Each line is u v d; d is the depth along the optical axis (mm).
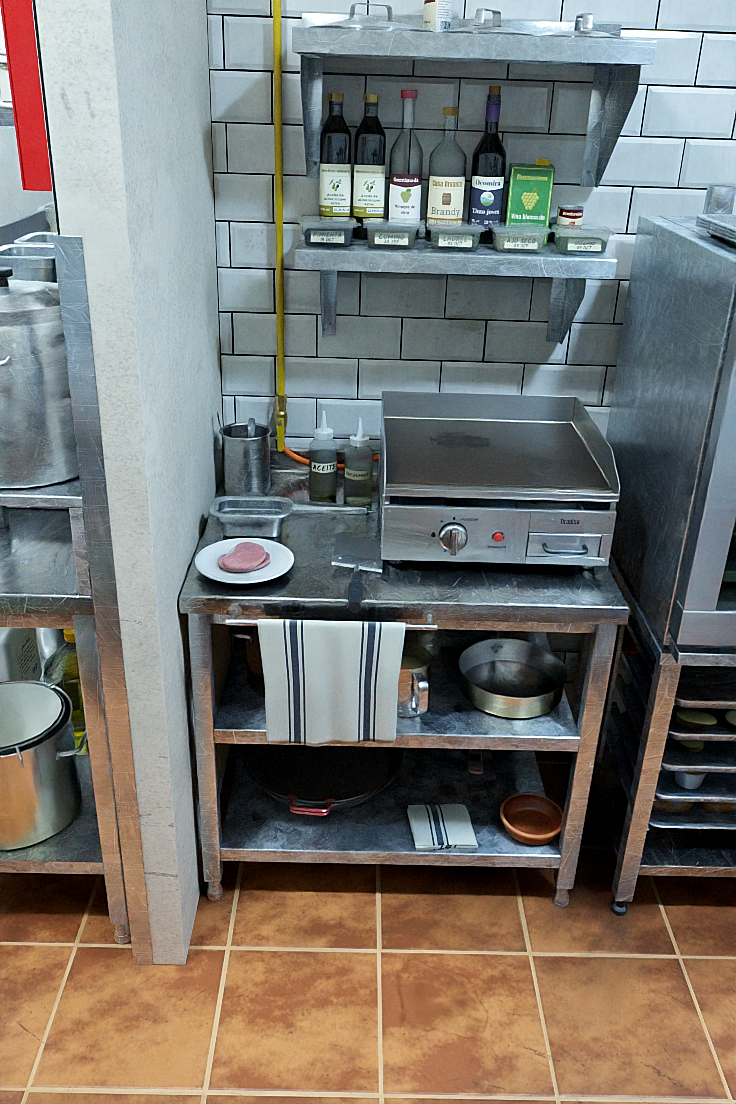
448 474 1939
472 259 1971
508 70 2036
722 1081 1837
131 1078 1804
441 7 1900
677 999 1999
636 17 1988
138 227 1431
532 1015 1954
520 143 2095
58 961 2037
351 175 2126
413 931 2139
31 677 2545
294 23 1992
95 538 1585
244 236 2181
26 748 2005
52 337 1546
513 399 2240
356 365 2317
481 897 2235
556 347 2297
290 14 1986
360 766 2385
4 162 5244
